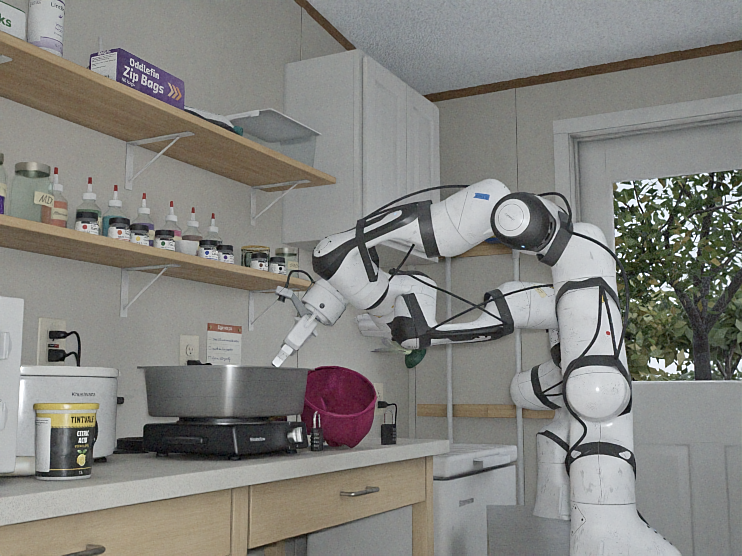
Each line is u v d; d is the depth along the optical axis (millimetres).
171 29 2330
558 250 1526
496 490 2708
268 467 1574
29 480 1266
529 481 3249
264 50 2729
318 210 2695
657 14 2939
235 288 2516
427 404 3450
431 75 3471
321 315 1837
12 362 1250
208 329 2391
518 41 3169
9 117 1838
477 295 3435
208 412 1642
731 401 3042
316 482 1794
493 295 1966
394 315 1981
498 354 3365
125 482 1253
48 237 1683
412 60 3348
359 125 2667
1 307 1239
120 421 2073
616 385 1400
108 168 2089
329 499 1836
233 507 1542
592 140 3375
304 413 1958
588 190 3371
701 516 3044
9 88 1768
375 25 3106
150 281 2197
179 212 2314
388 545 2424
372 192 2677
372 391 2022
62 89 1774
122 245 1822
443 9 2978
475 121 3528
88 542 1235
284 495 1686
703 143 3189
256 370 1685
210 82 2470
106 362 2044
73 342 1958
